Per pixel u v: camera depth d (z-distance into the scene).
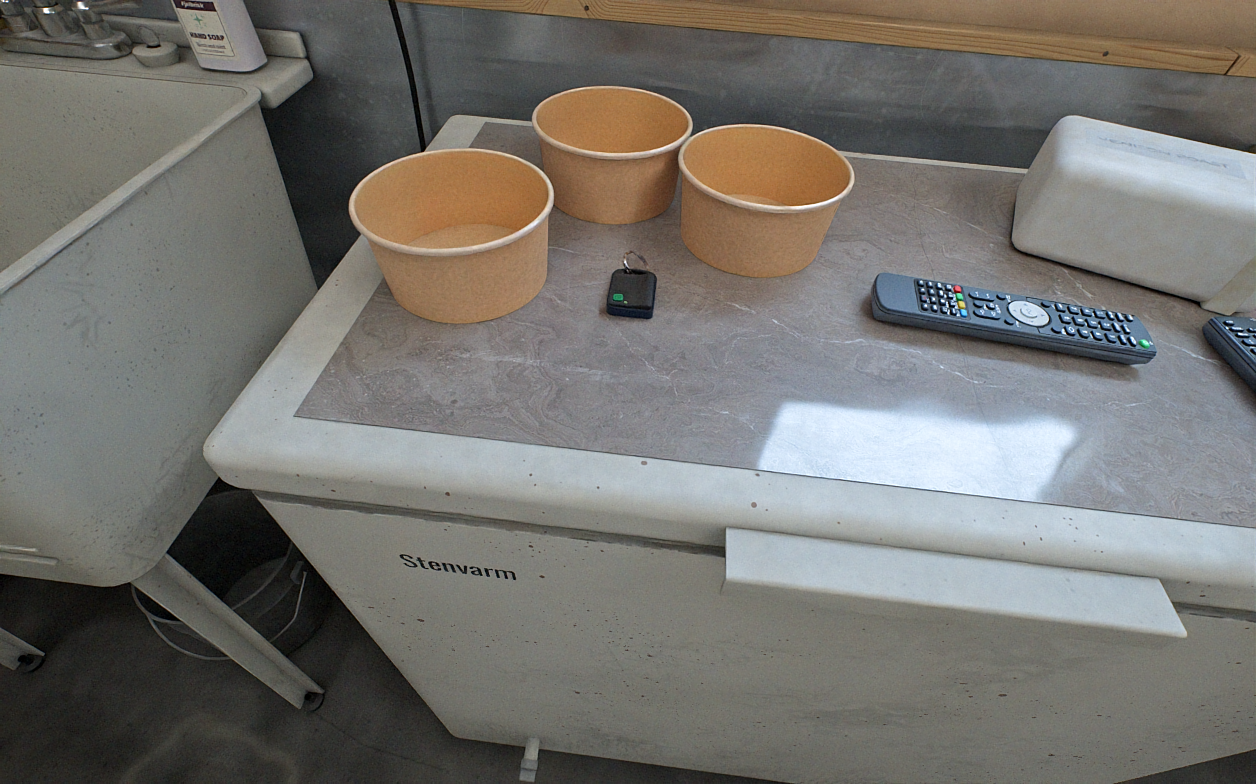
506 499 0.362
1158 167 0.484
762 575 0.336
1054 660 0.463
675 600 0.456
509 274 0.429
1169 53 0.665
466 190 0.507
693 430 0.389
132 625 1.094
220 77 0.713
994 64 0.695
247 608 0.916
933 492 0.366
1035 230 0.526
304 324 0.441
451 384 0.406
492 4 0.703
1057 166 0.496
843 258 0.532
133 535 0.605
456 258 0.397
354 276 0.482
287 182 0.920
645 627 0.506
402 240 0.497
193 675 1.042
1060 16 0.678
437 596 0.505
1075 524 0.355
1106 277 0.532
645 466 0.368
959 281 0.517
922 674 0.518
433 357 0.423
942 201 0.611
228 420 0.378
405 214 0.491
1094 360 0.455
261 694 1.027
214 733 0.984
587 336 0.446
